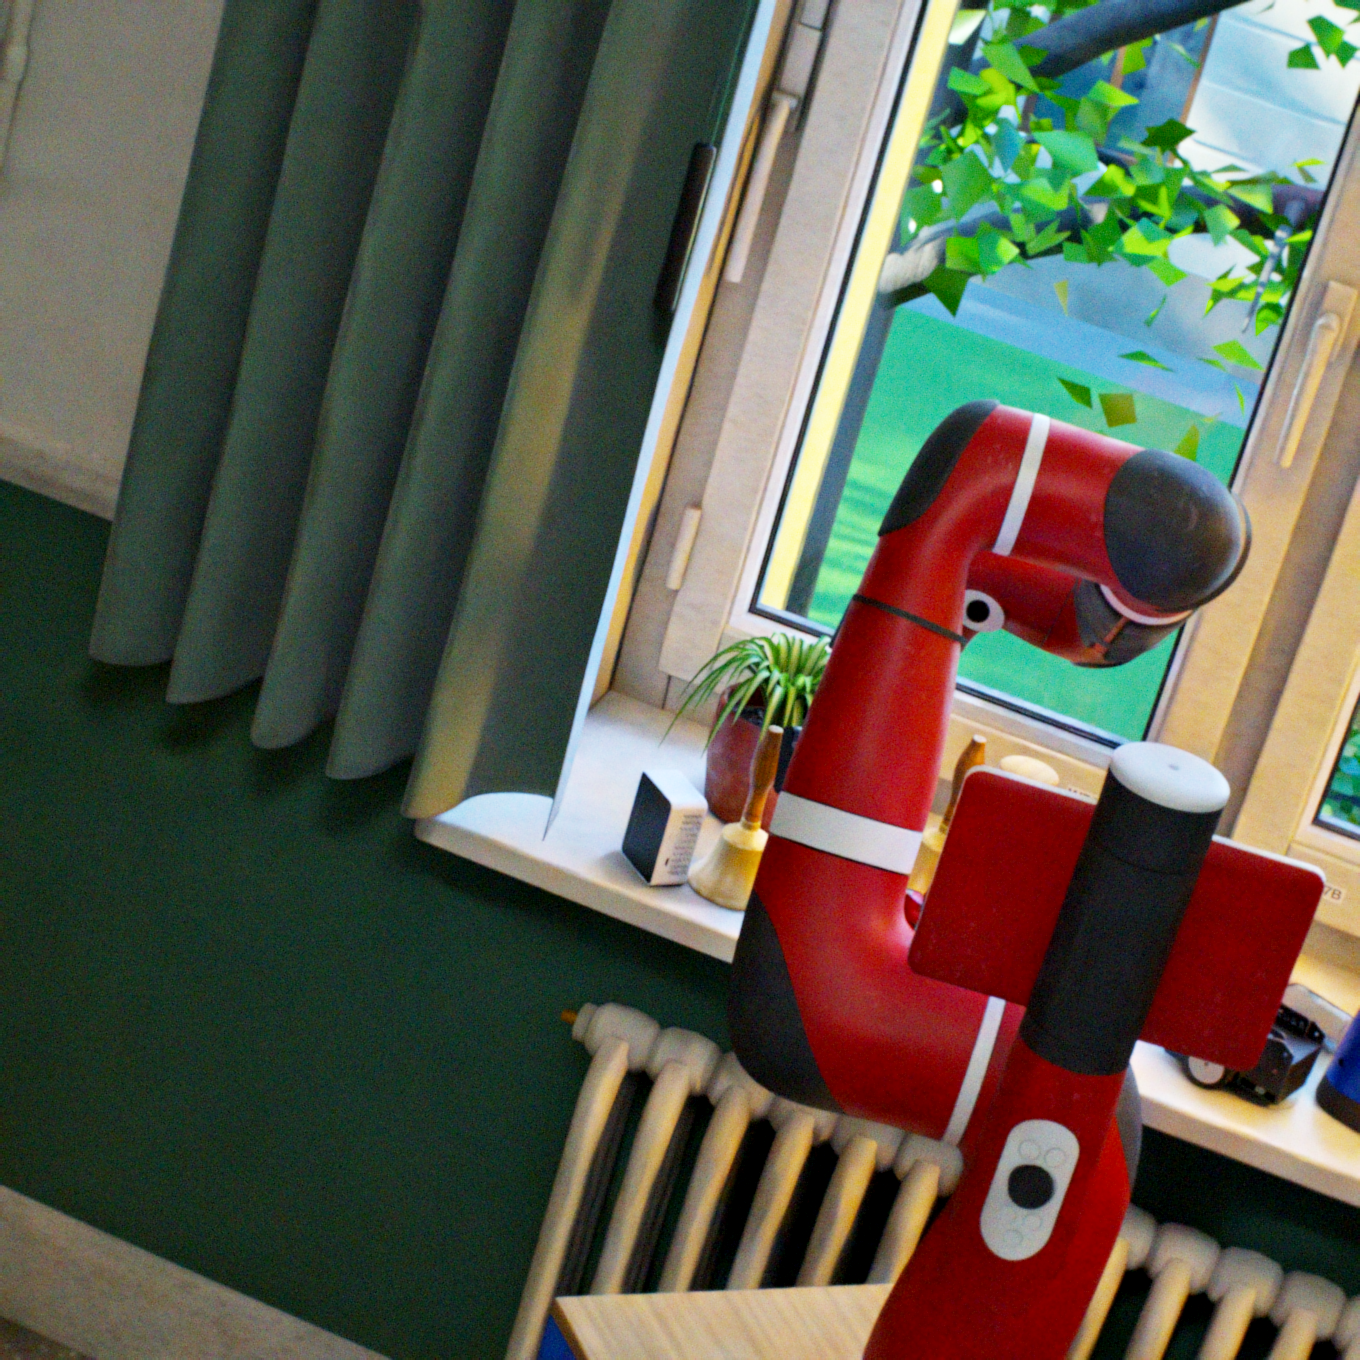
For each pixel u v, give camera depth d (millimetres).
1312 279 2832
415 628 2784
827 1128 2888
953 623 2312
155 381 2784
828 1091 2298
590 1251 3143
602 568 2796
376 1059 3147
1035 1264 2248
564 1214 2963
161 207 2915
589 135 2533
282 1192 3237
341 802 3062
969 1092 2274
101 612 2881
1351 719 2984
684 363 3026
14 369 3020
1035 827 2190
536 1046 3084
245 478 2777
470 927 3063
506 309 2673
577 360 2659
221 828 3115
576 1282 3106
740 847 2853
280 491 2831
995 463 2292
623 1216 2942
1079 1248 2271
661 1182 2980
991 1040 2272
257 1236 3266
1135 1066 2783
